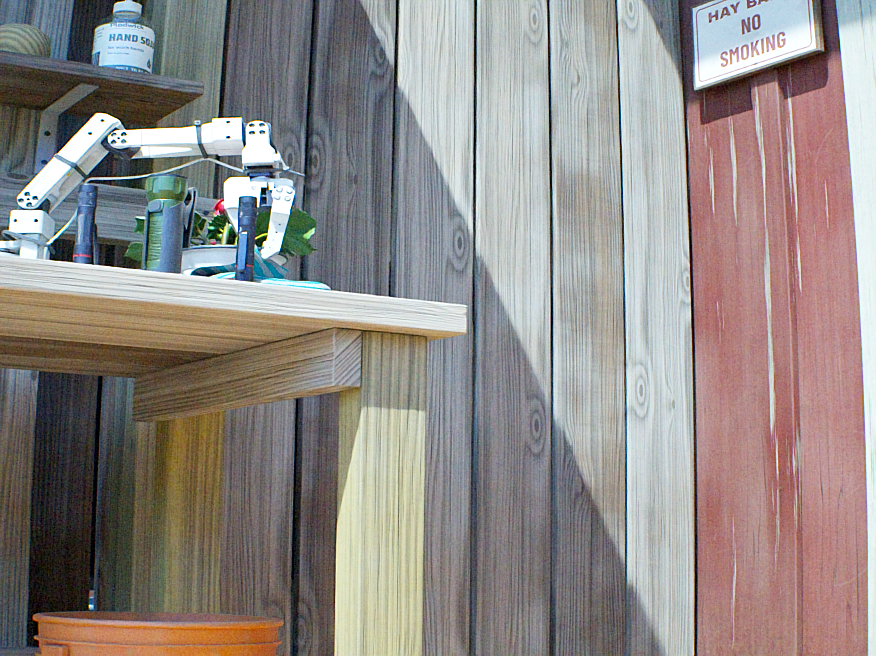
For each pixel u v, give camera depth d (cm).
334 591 226.0
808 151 256.9
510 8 265.1
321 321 141.1
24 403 189.1
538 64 266.0
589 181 267.0
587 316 261.0
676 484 264.7
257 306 137.1
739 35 270.2
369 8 249.1
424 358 148.8
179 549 178.8
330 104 241.7
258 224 171.8
